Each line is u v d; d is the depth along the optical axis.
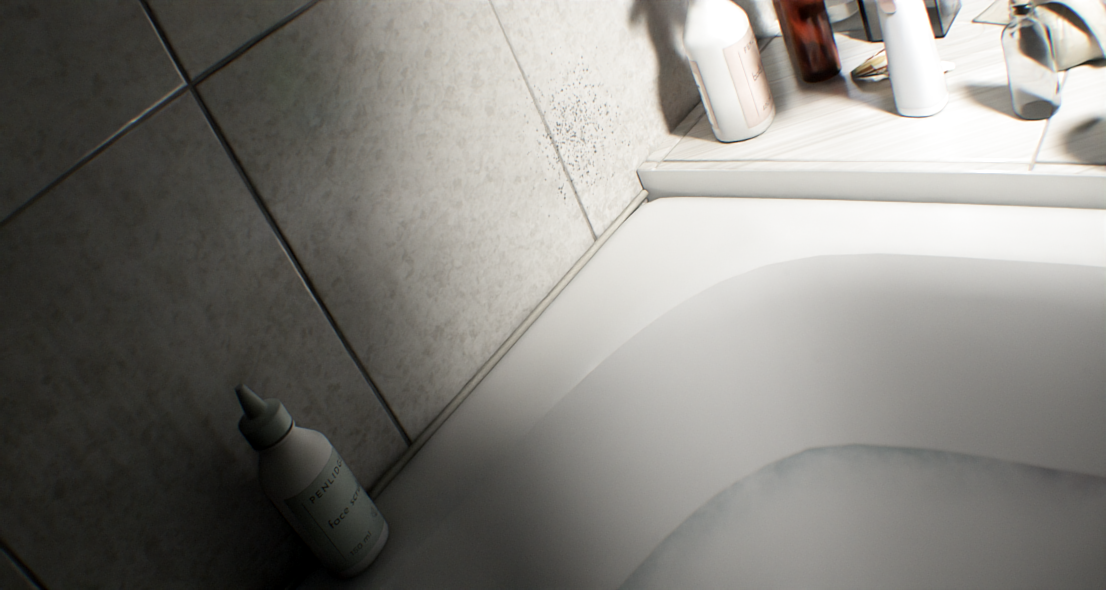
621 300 0.742
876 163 0.710
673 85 0.896
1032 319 0.608
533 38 0.751
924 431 0.719
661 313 0.717
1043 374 0.623
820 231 0.711
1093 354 0.588
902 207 0.694
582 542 0.707
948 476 0.724
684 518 0.769
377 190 0.651
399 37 0.653
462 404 0.712
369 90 0.638
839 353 0.725
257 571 0.599
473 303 0.726
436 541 0.619
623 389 0.709
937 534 0.753
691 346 0.728
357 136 0.634
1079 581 0.674
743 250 0.732
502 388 0.709
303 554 0.626
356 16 0.624
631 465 0.727
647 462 0.735
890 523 0.778
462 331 0.720
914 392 0.705
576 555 0.705
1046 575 0.694
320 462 0.569
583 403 0.691
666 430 0.739
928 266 0.647
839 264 0.690
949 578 0.758
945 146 0.691
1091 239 0.577
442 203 0.695
